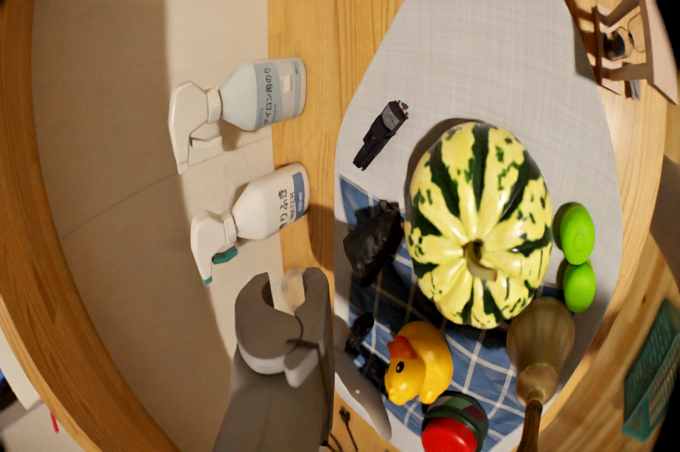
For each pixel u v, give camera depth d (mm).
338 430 654
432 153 151
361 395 288
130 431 227
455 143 132
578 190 113
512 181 106
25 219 94
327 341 170
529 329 154
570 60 91
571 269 119
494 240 116
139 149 279
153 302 348
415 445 348
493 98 155
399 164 243
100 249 254
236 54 357
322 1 281
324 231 420
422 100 204
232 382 138
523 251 104
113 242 272
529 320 158
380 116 219
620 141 80
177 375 412
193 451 479
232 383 138
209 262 323
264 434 103
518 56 126
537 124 131
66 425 86
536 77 120
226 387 529
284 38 356
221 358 498
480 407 226
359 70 279
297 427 115
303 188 401
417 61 194
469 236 128
